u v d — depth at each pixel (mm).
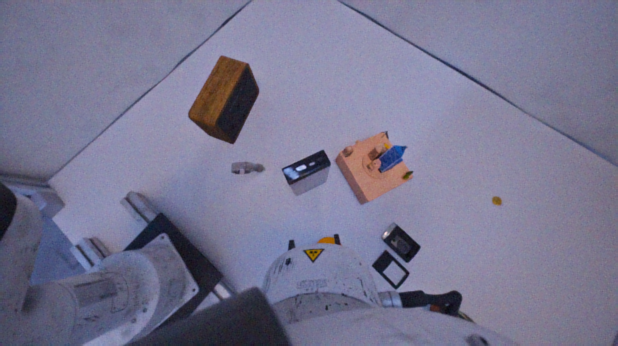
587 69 381
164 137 514
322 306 93
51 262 1248
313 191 470
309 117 516
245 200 469
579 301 402
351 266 134
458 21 457
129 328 315
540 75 434
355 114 514
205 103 414
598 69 371
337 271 127
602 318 394
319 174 357
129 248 416
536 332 392
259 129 512
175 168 493
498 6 399
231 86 422
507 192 457
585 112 430
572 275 413
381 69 544
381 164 402
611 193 450
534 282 412
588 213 441
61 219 471
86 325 242
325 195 467
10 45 336
